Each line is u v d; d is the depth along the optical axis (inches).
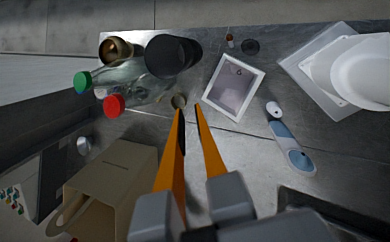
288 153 9.75
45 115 17.19
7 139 14.23
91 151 23.53
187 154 17.51
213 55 17.04
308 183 13.13
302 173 8.82
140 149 18.88
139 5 68.48
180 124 3.70
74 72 31.66
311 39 13.67
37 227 35.58
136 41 21.42
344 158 12.34
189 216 16.98
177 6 60.88
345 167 12.29
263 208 14.30
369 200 11.65
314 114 13.26
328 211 12.52
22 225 33.04
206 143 2.77
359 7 39.78
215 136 16.41
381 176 11.49
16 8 114.38
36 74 29.47
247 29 15.82
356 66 9.42
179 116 4.04
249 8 50.29
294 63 13.59
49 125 18.93
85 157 23.96
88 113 24.19
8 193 21.07
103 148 22.60
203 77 17.33
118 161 17.03
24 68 37.18
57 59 61.21
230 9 52.68
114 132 21.96
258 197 14.51
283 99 14.21
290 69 13.67
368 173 11.76
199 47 15.93
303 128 13.50
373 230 11.48
